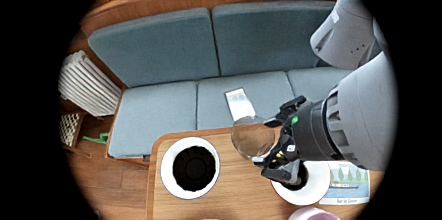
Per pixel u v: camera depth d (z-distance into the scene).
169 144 0.407
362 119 0.098
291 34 0.679
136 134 0.722
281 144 0.212
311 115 0.161
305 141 0.164
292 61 0.841
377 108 0.088
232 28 0.638
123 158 0.738
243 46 0.725
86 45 0.719
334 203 0.308
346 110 0.112
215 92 0.819
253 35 0.673
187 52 0.725
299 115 0.180
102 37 0.592
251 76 0.863
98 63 0.848
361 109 0.099
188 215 0.320
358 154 0.107
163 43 0.664
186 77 0.891
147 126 0.739
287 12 0.589
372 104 0.092
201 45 0.703
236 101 0.746
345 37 0.431
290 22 0.626
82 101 0.986
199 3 0.603
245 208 0.322
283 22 0.625
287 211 0.312
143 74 0.823
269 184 0.344
